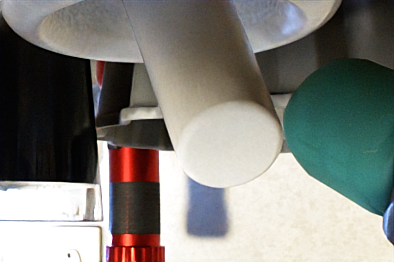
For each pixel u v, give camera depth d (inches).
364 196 3.64
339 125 3.74
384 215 3.58
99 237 29.58
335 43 12.16
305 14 8.25
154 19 7.38
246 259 24.50
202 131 5.94
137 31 7.80
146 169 21.79
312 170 4.04
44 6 8.16
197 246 26.13
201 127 5.92
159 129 20.23
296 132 4.03
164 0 7.45
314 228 22.75
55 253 31.26
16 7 8.52
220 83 6.06
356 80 3.81
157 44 7.09
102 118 15.37
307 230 22.93
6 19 9.19
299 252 23.02
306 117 3.95
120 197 21.77
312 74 4.10
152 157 21.99
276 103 12.11
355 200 3.80
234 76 6.13
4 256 34.10
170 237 27.11
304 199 23.19
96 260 29.43
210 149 6.05
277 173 24.11
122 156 21.97
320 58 11.94
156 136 20.19
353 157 3.64
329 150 3.79
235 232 25.01
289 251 23.30
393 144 3.44
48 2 8.04
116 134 18.49
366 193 3.61
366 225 21.41
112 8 10.70
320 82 3.97
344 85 3.84
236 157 6.10
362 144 3.58
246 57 6.49
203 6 7.12
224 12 7.11
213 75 6.17
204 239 25.95
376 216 21.21
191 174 6.22
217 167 6.16
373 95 3.66
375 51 11.94
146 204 21.55
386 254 20.76
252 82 6.12
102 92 16.07
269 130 5.93
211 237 25.73
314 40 12.05
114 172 22.11
